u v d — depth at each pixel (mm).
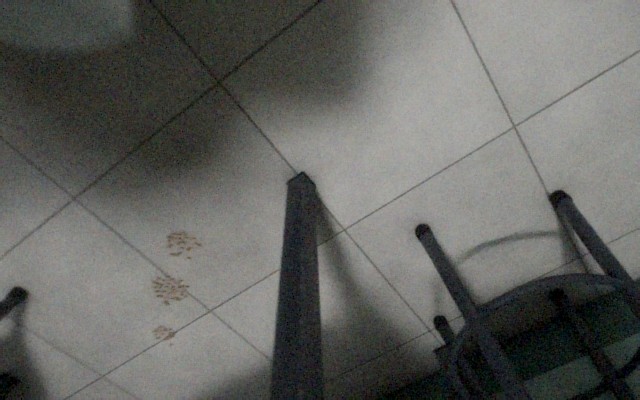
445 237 685
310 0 499
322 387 323
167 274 704
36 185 611
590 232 563
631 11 517
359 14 509
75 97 548
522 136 598
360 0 501
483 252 703
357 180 625
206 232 664
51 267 689
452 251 700
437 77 551
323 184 627
